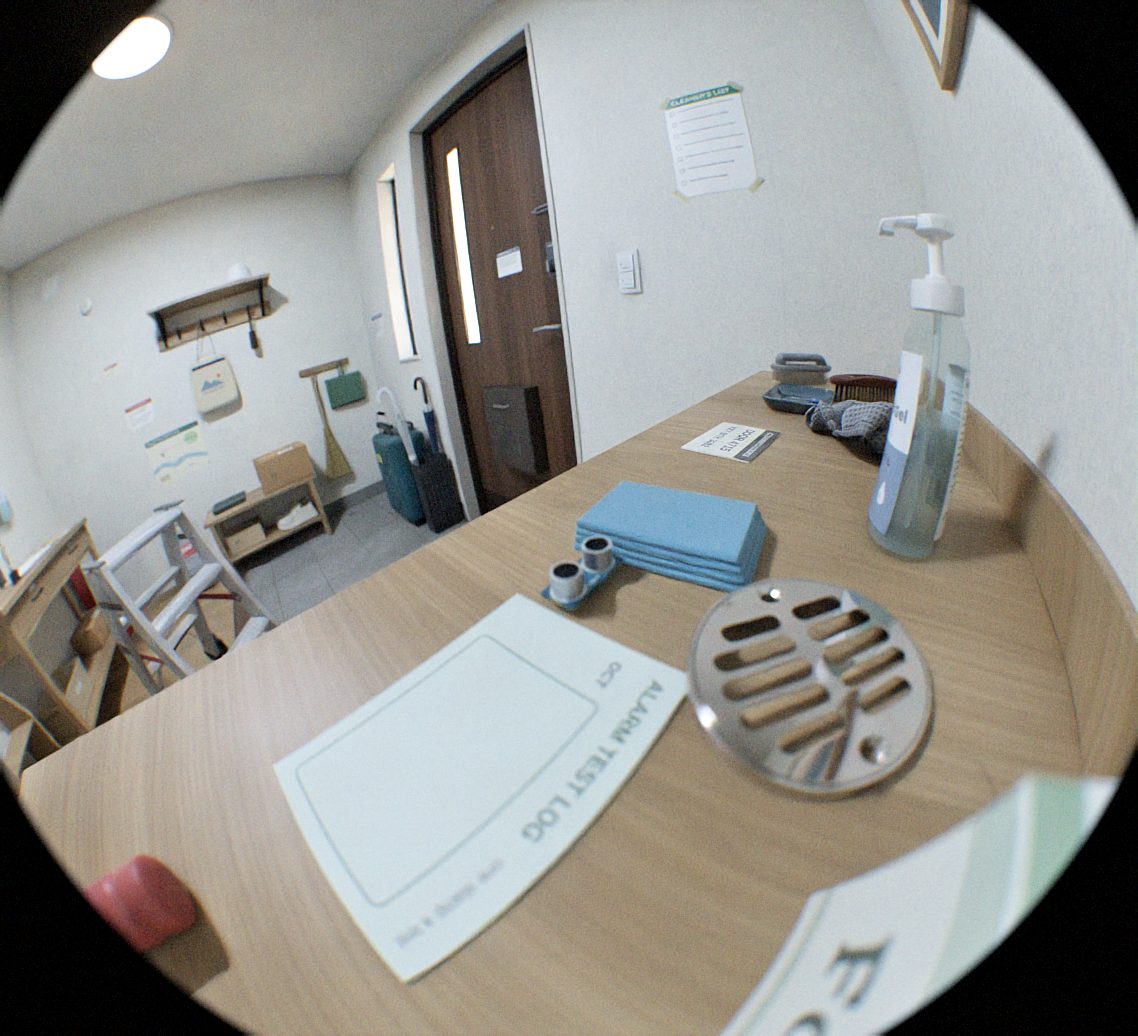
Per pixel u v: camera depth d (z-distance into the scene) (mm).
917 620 120
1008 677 68
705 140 600
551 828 82
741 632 147
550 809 88
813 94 377
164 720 94
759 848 65
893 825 52
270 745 102
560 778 98
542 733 115
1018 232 100
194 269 1281
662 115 624
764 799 79
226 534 1801
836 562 174
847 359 630
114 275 841
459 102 1066
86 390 891
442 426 1970
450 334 1763
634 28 493
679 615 164
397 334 2001
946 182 226
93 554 888
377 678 143
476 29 727
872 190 423
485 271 1449
